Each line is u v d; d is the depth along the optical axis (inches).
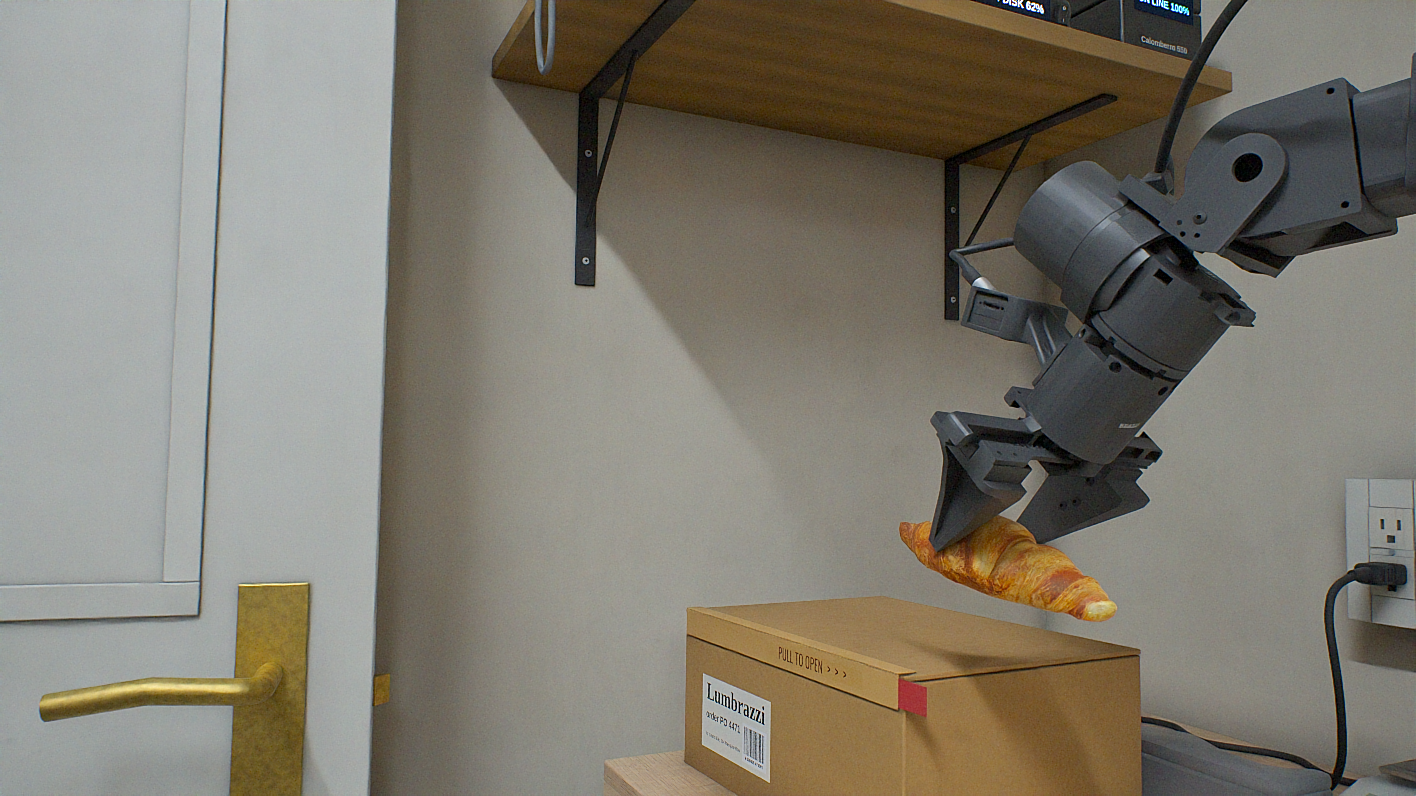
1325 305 35.39
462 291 35.82
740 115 40.25
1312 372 35.73
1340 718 29.35
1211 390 39.46
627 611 37.99
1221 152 17.56
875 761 24.60
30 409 24.38
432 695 34.70
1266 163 17.00
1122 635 42.99
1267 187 16.97
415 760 34.35
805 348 42.01
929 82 36.46
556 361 37.22
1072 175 20.31
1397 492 31.37
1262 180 17.03
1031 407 20.91
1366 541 32.18
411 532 34.65
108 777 24.48
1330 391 35.10
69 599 24.29
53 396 24.55
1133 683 27.65
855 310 43.21
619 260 38.52
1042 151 44.28
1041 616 47.02
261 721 25.44
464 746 35.09
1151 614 41.66
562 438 37.19
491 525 35.87
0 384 24.22
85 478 24.66
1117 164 44.25
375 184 27.13
